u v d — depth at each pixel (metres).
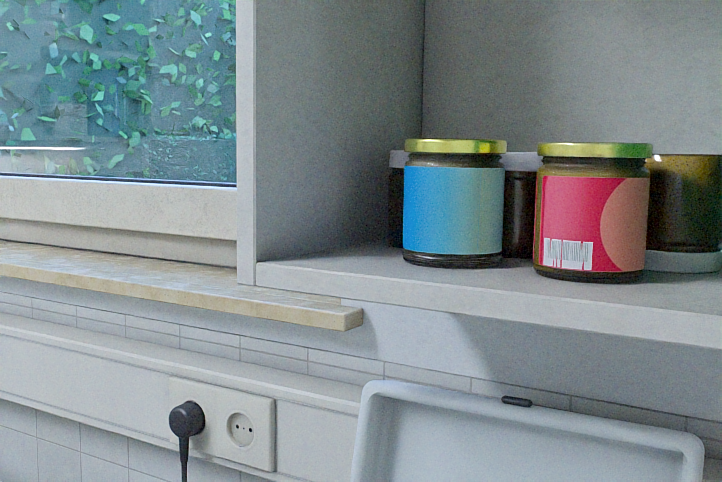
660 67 0.627
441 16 0.725
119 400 0.944
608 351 0.682
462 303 0.457
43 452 1.128
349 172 0.639
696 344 0.390
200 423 0.849
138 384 0.922
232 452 0.838
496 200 0.527
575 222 0.470
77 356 0.979
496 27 0.697
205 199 1.051
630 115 0.643
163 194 1.093
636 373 0.671
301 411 0.794
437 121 0.737
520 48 0.687
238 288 0.914
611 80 0.649
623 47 0.641
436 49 0.731
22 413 1.146
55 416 1.104
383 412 0.661
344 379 0.828
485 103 0.710
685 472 0.523
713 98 0.609
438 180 0.516
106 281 0.968
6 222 1.332
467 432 0.630
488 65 0.705
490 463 0.617
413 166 0.530
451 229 0.518
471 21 0.710
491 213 0.525
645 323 0.402
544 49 0.676
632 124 0.643
